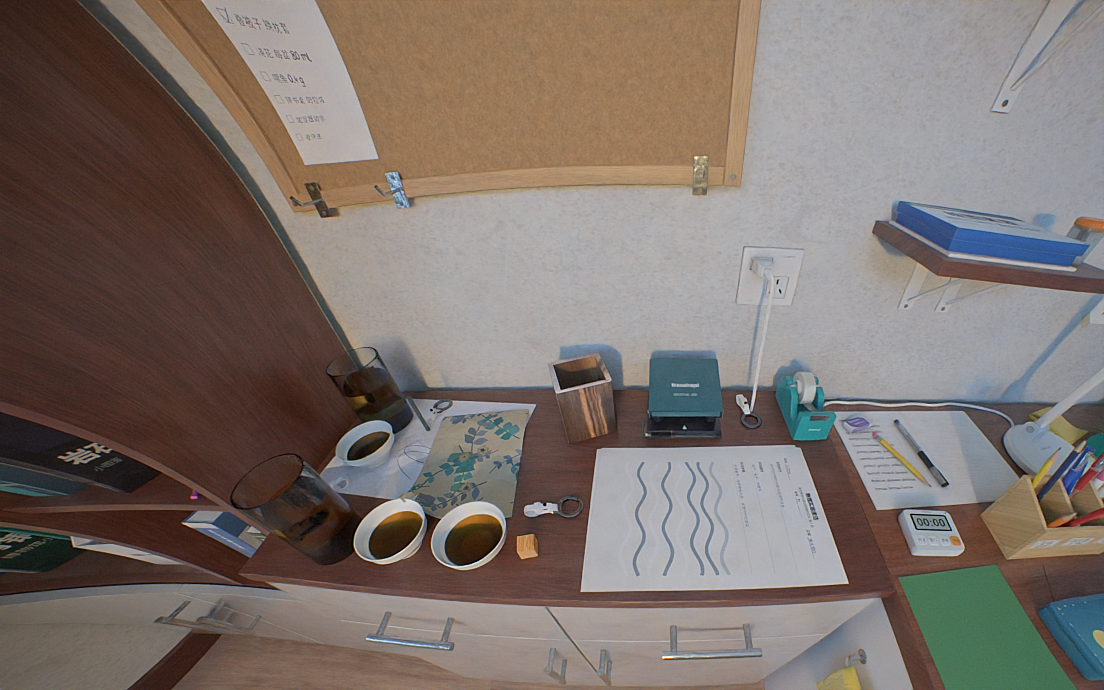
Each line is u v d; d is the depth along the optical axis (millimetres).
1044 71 319
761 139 381
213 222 339
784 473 491
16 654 680
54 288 257
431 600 389
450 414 572
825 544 412
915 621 369
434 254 468
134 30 304
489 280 500
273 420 420
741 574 386
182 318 317
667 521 435
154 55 312
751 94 349
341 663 902
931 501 487
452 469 486
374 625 501
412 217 430
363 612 450
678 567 392
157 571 593
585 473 489
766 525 431
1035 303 515
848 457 553
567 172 391
